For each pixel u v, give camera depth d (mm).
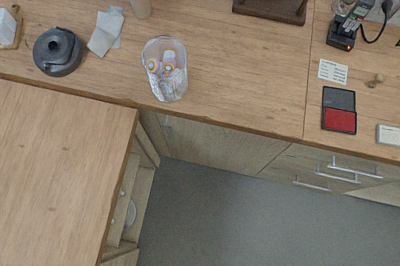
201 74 933
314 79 936
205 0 1016
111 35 950
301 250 1650
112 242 1201
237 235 1667
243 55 956
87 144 910
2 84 963
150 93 910
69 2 1002
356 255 1649
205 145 1257
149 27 980
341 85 932
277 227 1684
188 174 1762
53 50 900
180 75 776
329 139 879
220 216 1695
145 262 1615
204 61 947
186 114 895
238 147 1172
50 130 920
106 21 947
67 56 879
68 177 879
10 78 946
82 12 991
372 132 888
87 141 913
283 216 1702
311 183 1485
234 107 902
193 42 966
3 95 951
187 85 906
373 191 1638
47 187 869
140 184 1622
